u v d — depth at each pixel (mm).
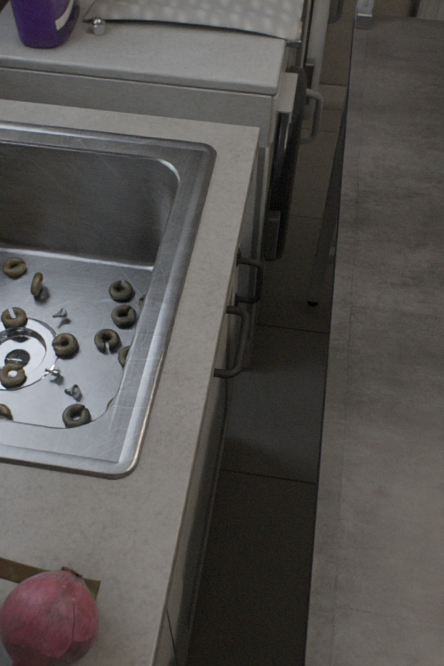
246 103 1115
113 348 943
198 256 785
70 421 864
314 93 1633
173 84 1109
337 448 718
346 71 2340
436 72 1145
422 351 796
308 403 1713
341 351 794
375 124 1056
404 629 610
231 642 1371
